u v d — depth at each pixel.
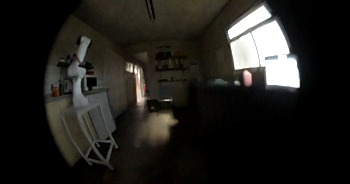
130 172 0.346
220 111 0.177
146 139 0.983
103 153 0.450
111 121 1.021
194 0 0.592
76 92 0.268
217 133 0.188
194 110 2.097
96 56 1.035
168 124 1.464
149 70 2.299
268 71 0.261
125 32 1.360
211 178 0.122
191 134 1.066
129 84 2.948
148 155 0.659
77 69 0.264
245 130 0.083
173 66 2.322
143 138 1.002
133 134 1.076
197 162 0.514
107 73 1.422
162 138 1.024
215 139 0.196
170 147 0.820
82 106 0.291
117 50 1.902
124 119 1.631
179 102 2.455
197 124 1.345
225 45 1.060
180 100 2.449
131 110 2.336
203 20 1.154
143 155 0.648
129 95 2.888
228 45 0.999
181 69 2.226
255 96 0.068
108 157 0.333
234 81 0.143
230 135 0.127
